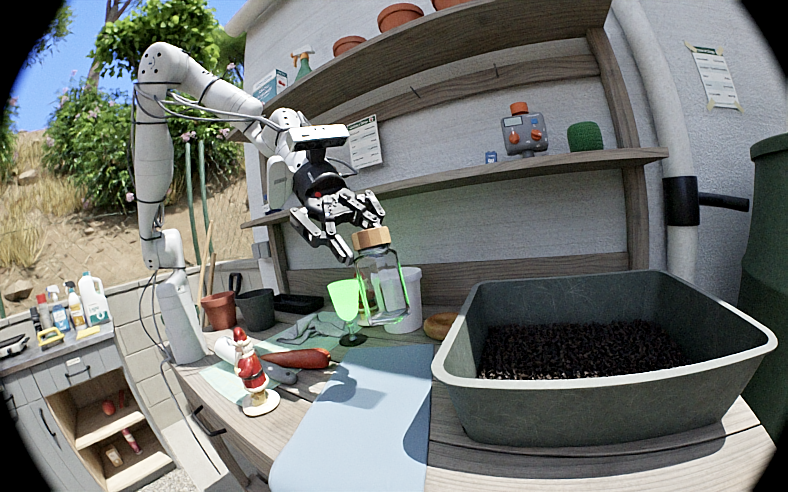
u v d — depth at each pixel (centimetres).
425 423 28.1
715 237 35.0
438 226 71.1
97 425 53.6
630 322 36.7
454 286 69.0
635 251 43.8
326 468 21.1
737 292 31.7
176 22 187.1
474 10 37.3
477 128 61.0
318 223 91.6
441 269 69.8
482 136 60.9
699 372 10.7
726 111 25.8
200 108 33.6
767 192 14.0
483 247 66.4
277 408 32.8
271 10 87.6
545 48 47.6
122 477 50.3
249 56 99.0
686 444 11.4
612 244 50.5
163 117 31.7
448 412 29.7
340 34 73.2
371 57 53.0
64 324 60.3
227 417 29.6
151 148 33.4
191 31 215.2
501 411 20.1
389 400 33.6
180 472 77.3
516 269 60.5
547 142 43.8
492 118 58.7
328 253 91.8
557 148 53.0
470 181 55.4
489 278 64.1
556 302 43.5
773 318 11.7
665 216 39.9
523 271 59.8
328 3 72.7
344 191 37.6
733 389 9.3
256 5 78.6
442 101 61.2
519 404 19.1
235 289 134.0
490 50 52.5
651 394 13.7
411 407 31.5
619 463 14.3
